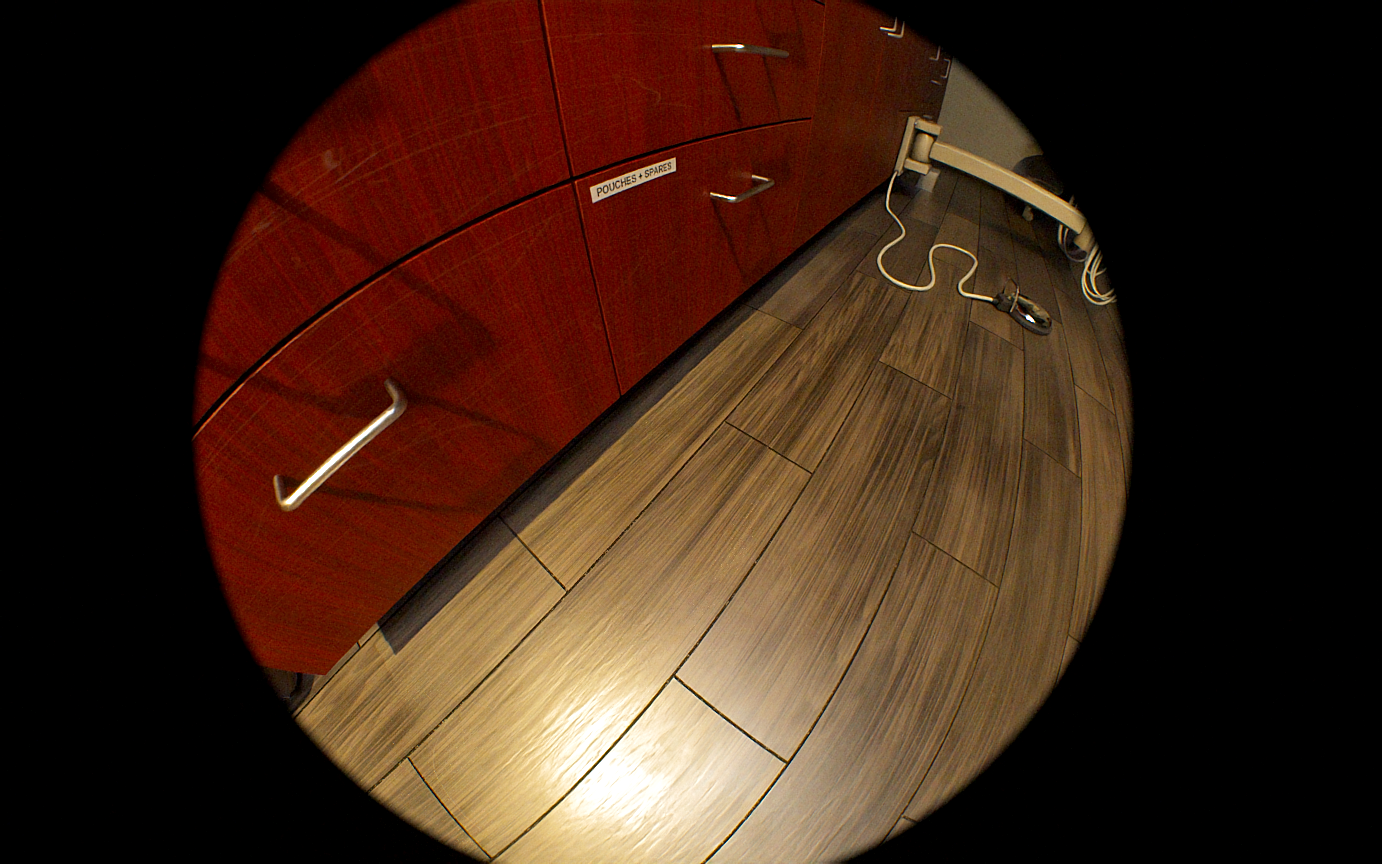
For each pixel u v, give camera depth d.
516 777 0.260
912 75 0.672
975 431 0.475
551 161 0.197
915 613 0.335
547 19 0.132
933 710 0.268
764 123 0.339
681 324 0.441
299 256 0.117
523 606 0.370
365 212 0.133
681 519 0.426
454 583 0.385
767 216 0.467
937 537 0.384
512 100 0.154
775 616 0.352
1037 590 0.319
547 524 0.430
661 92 0.222
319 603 0.204
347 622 0.235
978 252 0.868
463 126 0.145
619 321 0.342
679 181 0.297
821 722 0.282
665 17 0.177
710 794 0.250
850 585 0.363
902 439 0.476
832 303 0.683
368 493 0.212
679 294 0.401
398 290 0.169
